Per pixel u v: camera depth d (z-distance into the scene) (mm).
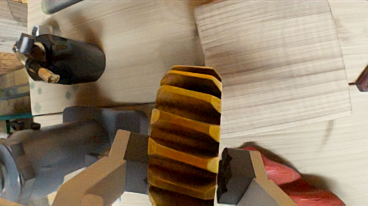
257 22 231
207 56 249
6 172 180
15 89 1305
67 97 358
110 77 331
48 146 217
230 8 239
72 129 265
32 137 210
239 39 238
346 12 235
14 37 485
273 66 230
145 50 313
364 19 228
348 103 208
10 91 1324
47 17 366
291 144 265
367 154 236
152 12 307
